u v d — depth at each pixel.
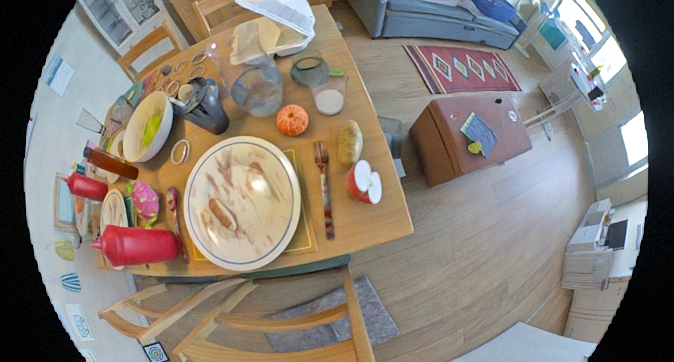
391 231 0.356
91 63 0.470
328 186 0.377
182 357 0.168
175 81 0.457
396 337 0.902
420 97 1.296
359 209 0.367
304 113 0.374
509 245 1.021
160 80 0.472
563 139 1.267
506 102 0.857
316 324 0.341
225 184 0.366
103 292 0.481
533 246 1.001
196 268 0.331
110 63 0.767
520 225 1.053
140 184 0.294
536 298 0.863
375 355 0.869
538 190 1.118
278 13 0.321
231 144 0.372
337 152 0.394
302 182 0.374
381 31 1.355
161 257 0.279
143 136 0.392
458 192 1.126
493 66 1.442
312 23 0.383
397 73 1.350
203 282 0.641
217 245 0.328
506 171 1.160
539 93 1.418
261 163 0.370
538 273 0.930
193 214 0.339
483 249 1.027
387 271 1.018
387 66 1.367
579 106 1.217
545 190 1.116
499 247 1.023
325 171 0.384
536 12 1.187
